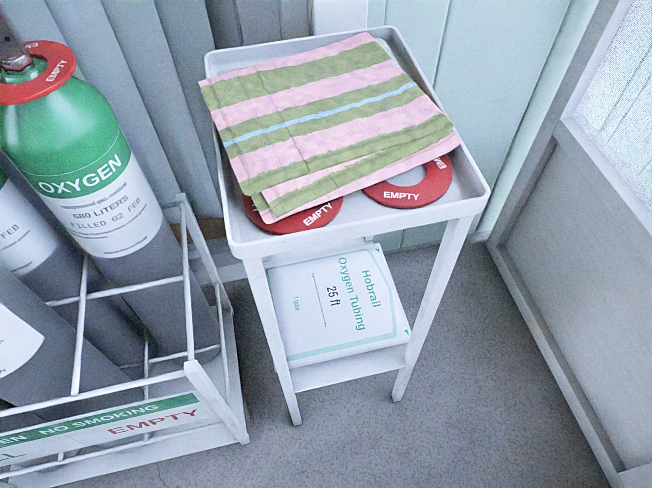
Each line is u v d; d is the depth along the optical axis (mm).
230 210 411
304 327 747
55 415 612
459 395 914
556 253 873
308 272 805
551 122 783
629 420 764
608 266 742
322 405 908
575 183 781
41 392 554
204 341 856
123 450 805
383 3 592
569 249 832
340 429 881
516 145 881
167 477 840
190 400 624
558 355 915
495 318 1007
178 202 696
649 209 648
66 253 617
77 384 541
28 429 580
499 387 921
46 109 426
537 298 969
